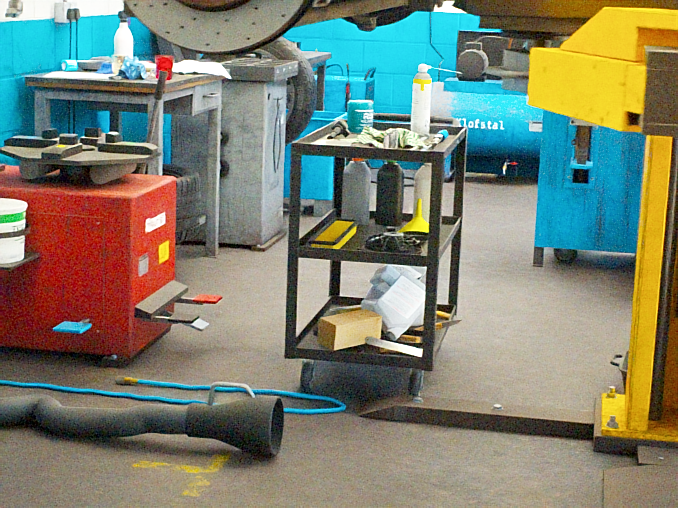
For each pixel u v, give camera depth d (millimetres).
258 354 4964
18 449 3904
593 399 4583
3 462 3798
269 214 6910
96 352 4757
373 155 4285
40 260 4727
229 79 6631
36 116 5685
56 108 6071
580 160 6220
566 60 1782
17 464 3787
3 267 4488
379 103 9797
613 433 4058
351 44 9755
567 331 5462
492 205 8434
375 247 4564
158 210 4916
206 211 6563
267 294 5889
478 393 4600
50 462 3812
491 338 5310
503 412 4246
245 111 6682
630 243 6570
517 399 4551
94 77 5700
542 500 3674
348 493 3670
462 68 9170
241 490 3662
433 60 9669
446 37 9623
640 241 4010
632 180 6512
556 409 4297
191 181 5909
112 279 4695
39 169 4771
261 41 2028
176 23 2047
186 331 5239
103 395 4423
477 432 4204
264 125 6681
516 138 9138
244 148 6718
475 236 7399
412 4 2336
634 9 1640
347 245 4601
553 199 6598
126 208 4637
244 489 3670
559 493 3729
